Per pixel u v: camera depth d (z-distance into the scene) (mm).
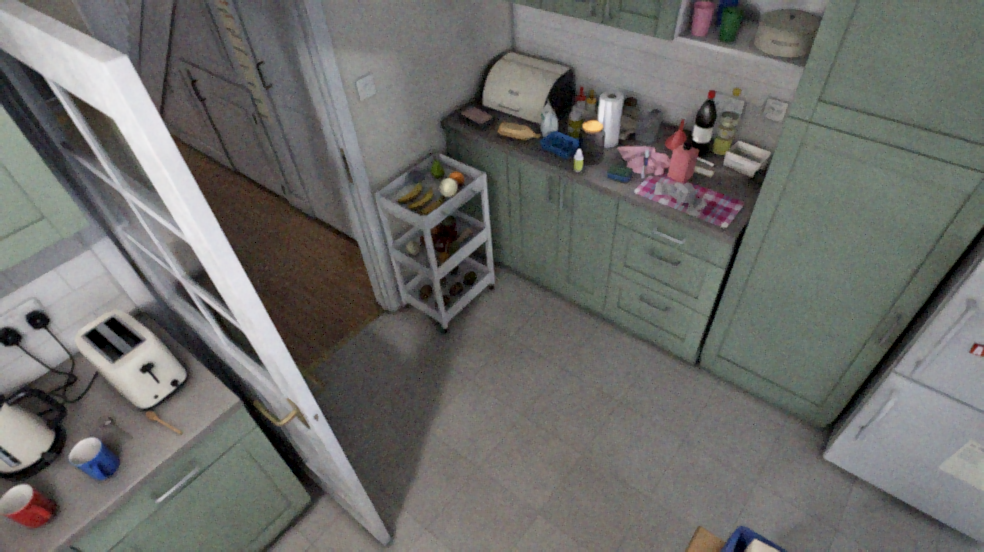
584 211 2479
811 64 1549
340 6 1998
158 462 1496
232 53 3015
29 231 1259
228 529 1880
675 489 2308
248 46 2826
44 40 872
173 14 3175
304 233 3564
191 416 1593
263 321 1186
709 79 2346
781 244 1963
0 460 1421
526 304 3062
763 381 2418
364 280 3243
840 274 1888
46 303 1637
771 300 2137
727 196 2198
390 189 2556
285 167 3487
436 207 2456
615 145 2478
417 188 2546
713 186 2250
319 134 2923
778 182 1823
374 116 2352
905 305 1800
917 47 1379
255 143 3530
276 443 2443
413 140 2606
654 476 2351
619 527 2211
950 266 1638
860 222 1737
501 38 2793
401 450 2482
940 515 2111
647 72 2507
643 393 2637
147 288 1864
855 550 2112
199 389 1657
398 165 2598
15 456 1434
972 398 1740
